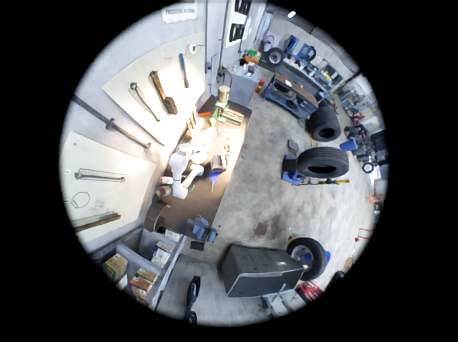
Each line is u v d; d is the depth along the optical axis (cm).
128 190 43.0
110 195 29.6
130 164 41.0
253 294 65.6
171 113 58.0
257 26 118.0
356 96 406.7
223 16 34.8
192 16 20.6
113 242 30.9
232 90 155.1
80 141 12.3
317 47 292.3
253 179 186.7
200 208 83.9
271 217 172.4
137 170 48.1
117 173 32.9
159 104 45.8
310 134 254.1
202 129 103.4
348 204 223.0
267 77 303.0
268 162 200.7
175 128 76.5
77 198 12.1
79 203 12.8
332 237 175.8
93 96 12.6
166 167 93.2
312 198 197.6
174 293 50.0
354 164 303.9
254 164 194.7
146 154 56.8
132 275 26.0
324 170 143.8
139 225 63.1
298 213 182.1
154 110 44.4
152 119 46.3
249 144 204.2
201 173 83.7
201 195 87.0
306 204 190.7
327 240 171.3
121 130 29.8
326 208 198.0
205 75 82.0
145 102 34.2
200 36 35.8
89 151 16.6
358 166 318.8
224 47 75.9
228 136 105.6
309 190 201.6
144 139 50.0
